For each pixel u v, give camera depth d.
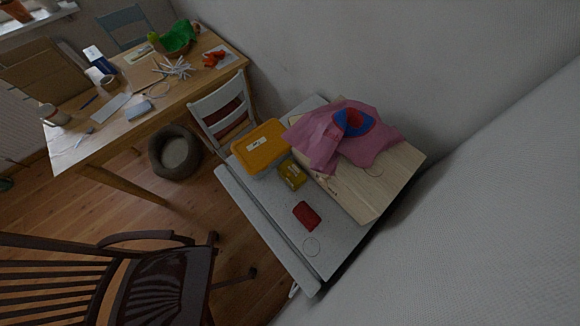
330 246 0.550
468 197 0.252
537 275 0.108
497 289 0.123
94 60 1.028
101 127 0.935
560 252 0.106
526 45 0.309
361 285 0.344
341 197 0.542
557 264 0.103
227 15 1.058
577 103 0.193
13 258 1.327
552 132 0.195
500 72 0.356
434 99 0.487
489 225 0.176
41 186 1.605
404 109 0.576
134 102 1.012
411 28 0.428
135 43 1.502
